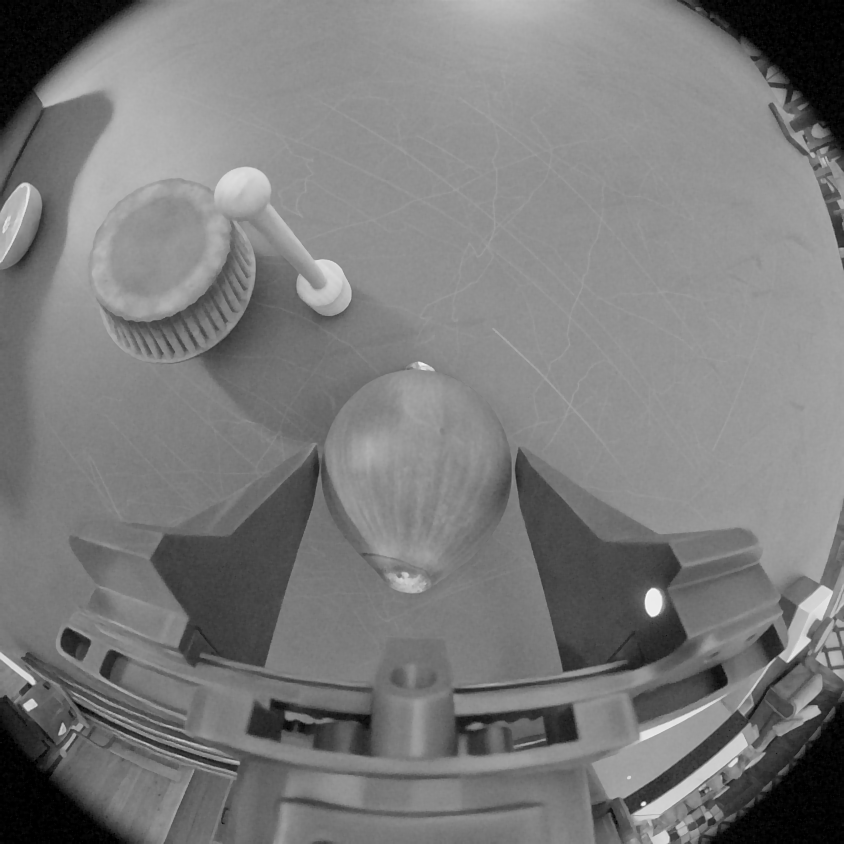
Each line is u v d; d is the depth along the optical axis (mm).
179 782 998
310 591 183
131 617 51
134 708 194
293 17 132
